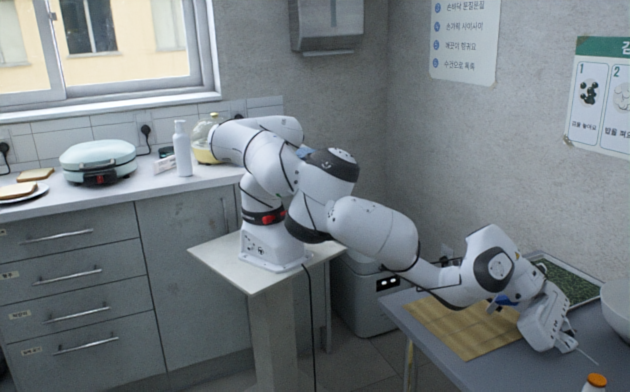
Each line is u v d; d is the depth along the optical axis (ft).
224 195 5.031
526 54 4.507
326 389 5.711
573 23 3.974
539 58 4.373
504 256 3.206
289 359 4.767
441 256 6.389
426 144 6.321
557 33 4.141
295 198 3.216
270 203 4.092
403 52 6.449
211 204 5.003
